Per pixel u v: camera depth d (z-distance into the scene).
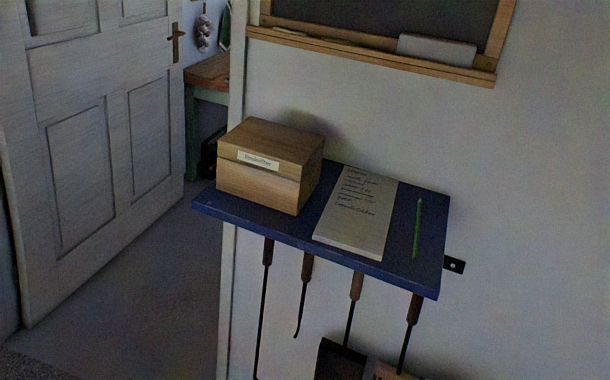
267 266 0.900
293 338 1.012
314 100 0.779
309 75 0.766
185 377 1.545
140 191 2.083
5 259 1.533
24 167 1.443
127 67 1.776
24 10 1.326
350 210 0.657
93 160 1.732
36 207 1.528
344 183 0.722
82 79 1.575
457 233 0.761
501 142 0.679
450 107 0.690
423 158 0.737
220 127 2.975
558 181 0.667
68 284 1.773
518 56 0.628
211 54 2.634
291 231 0.613
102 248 1.907
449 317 0.827
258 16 0.764
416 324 0.863
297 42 0.684
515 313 0.771
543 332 0.763
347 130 0.774
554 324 0.751
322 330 0.968
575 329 0.740
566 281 0.717
